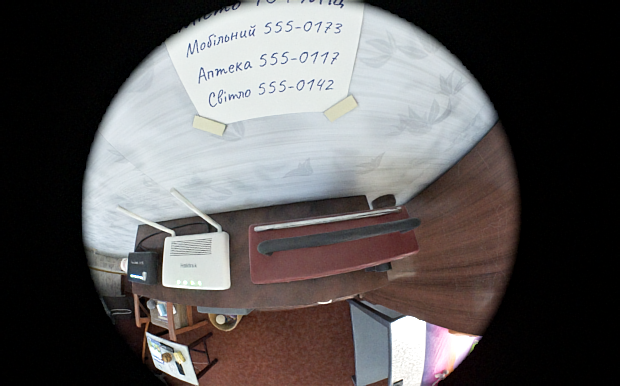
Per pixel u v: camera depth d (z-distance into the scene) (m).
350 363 1.043
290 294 0.254
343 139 0.171
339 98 0.116
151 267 0.239
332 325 1.233
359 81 0.099
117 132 0.075
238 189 0.246
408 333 0.479
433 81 0.083
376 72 0.089
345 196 0.334
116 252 0.754
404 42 0.055
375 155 0.204
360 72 0.091
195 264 0.245
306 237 0.121
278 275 0.146
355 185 0.290
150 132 0.100
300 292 0.256
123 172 0.128
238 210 0.321
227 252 0.271
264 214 0.317
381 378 0.780
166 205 0.245
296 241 0.119
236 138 0.147
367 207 0.323
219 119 0.118
